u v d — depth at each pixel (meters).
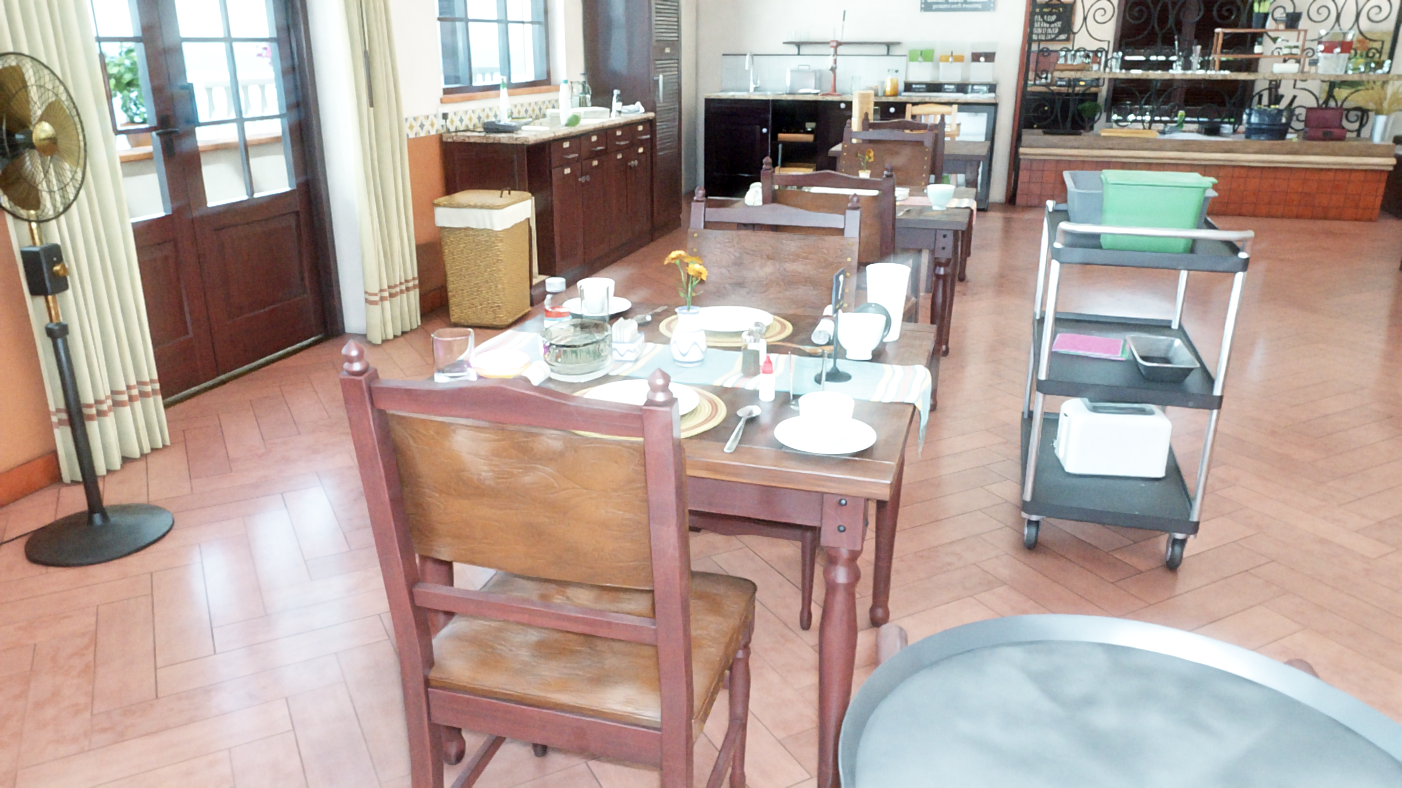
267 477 3.301
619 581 1.350
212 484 3.248
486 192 5.063
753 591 1.746
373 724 2.107
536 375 1.821
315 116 4.575
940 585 2.648
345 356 1.272
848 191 3.884
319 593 2.607
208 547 2.844
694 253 2.669
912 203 3.968
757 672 2.282
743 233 2.633
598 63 6.906
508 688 1.480
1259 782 0.788
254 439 3.616
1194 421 3.796
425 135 5.140
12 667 2.298
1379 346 4.736
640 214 6.878
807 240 2.588
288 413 3.870
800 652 2.357
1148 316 5.251
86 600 2.573
